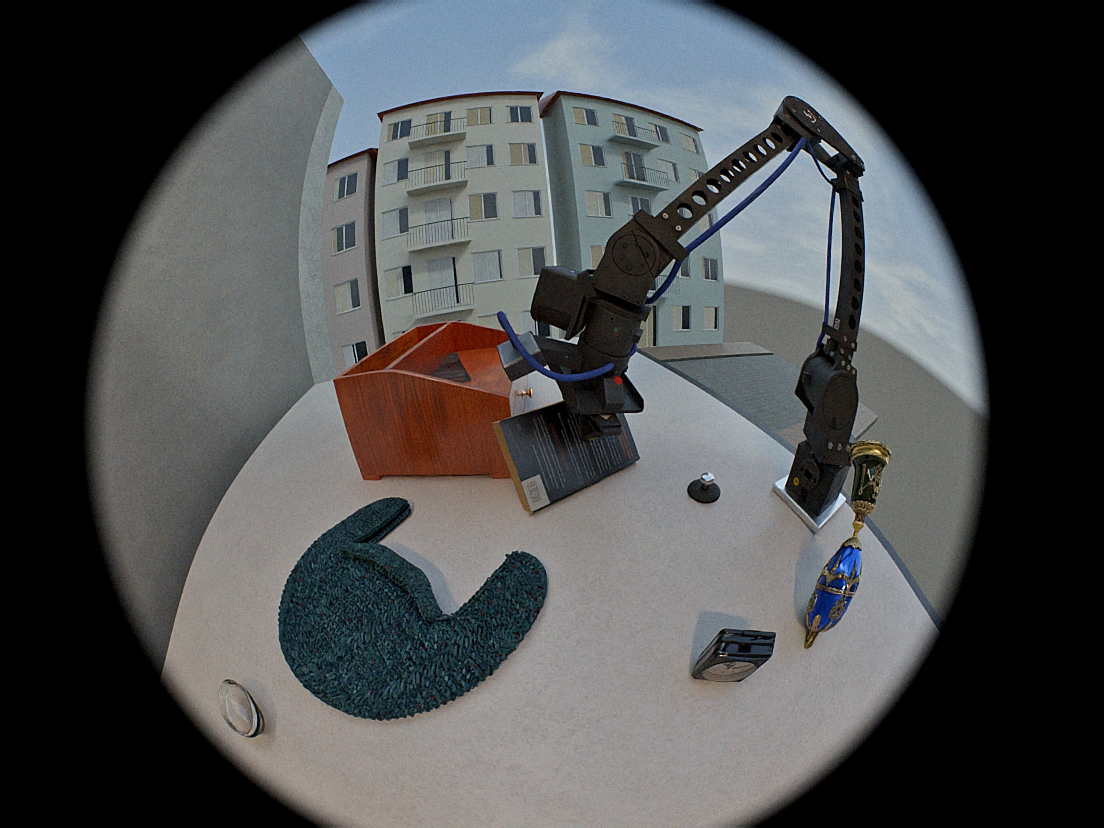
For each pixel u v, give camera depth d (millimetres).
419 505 415
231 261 439
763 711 100
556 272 325
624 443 454
